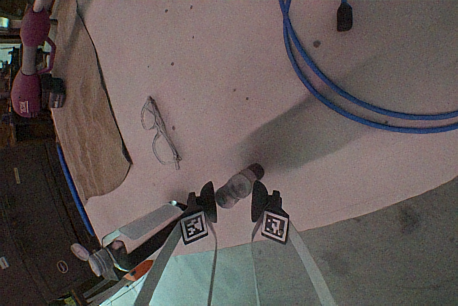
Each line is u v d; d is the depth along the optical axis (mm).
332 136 165
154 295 2217
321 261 927
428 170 127
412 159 133
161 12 248
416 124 127
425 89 118
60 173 1116
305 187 188
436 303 566
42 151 1073
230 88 212
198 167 264
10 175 836
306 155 181
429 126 122
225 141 230
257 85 194
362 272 816
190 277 1628
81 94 418
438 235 603
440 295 558
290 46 169
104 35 345
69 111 530
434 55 108
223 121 226
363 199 159
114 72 343
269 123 196
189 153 269
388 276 746
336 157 166
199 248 301
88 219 642
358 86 146
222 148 235
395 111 134
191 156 268
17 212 791
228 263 1311
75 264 929
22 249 716
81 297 1483
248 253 1189
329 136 166
